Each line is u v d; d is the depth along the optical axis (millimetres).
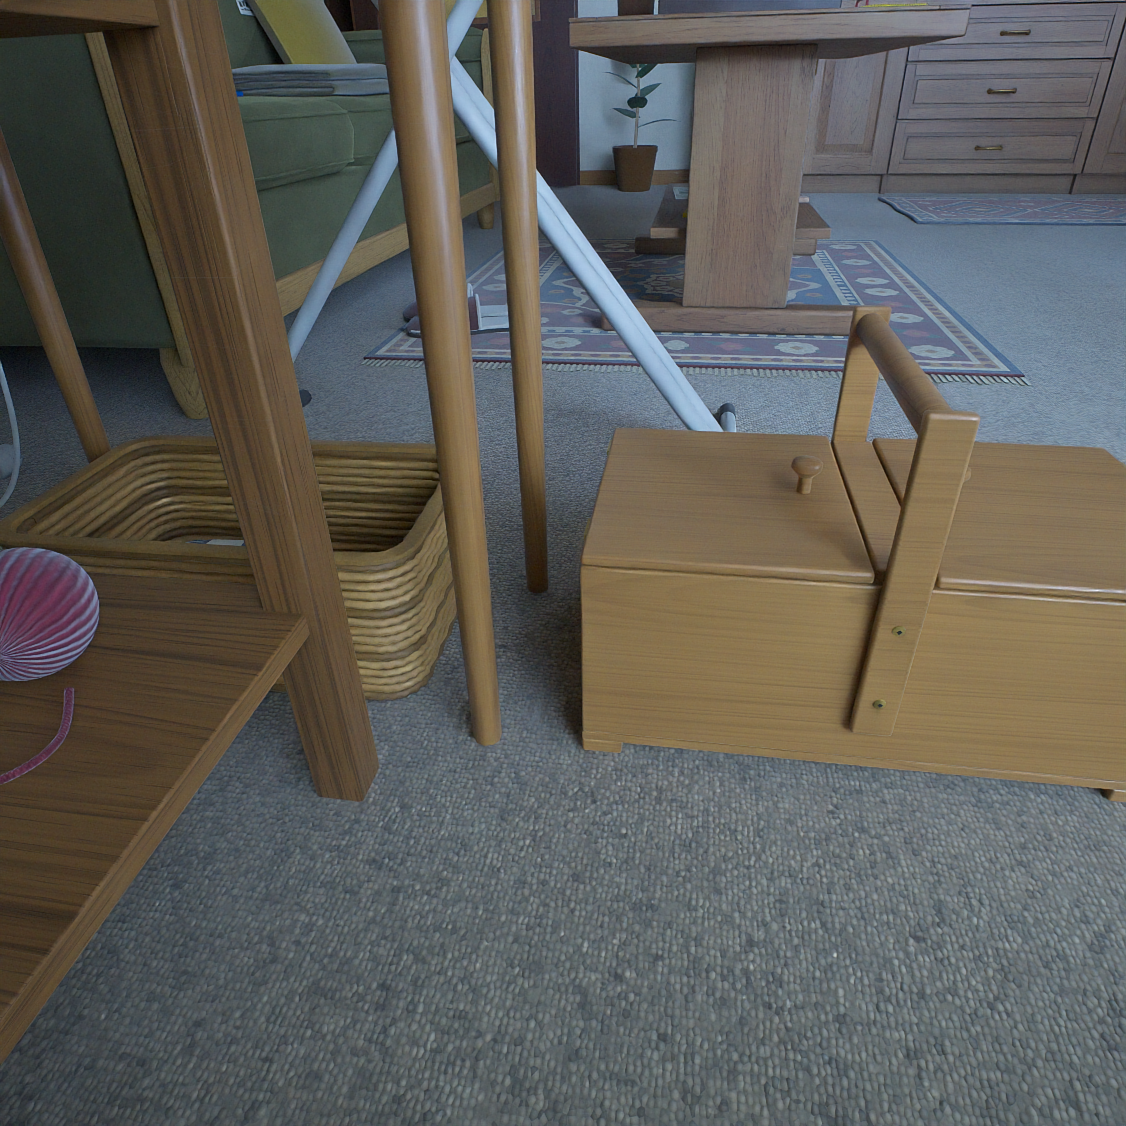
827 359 1354
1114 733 493
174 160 326
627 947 445
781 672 510
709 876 484
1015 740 509
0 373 865
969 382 1256
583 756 574
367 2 3532
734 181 1366
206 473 742
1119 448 1021
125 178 977
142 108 317
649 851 501
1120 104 3057
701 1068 388
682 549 490
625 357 1391
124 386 1349
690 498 550
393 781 557
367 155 1617
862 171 3334
